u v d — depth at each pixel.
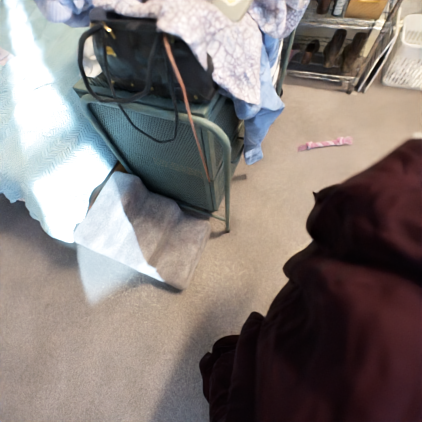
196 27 0.357
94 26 0.401
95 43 0.453
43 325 0.993
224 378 0.569
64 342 0.949
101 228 0.777
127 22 0.395
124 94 0.533
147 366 0.869
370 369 0.170
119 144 0.760
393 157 0.260
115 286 1.028
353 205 0.249
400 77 1.290
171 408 0.801
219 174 0.761
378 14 1.030
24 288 1.085
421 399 0.155
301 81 1.481
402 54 1.189
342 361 0.187
